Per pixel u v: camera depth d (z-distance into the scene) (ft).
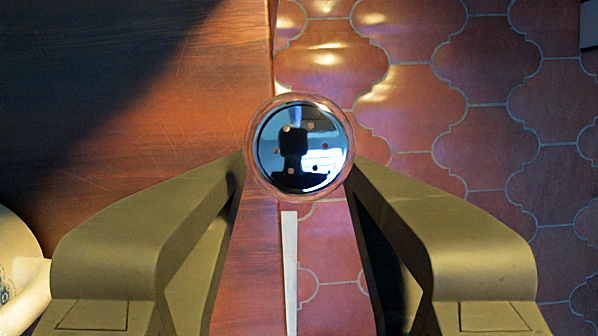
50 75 1.170
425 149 4.253
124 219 0.272
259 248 1.280
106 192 1.224
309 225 4.263
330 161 0.335
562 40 4.214
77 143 1.200
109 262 0.234
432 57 4.147
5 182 1.198
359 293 4.398
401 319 0.337
